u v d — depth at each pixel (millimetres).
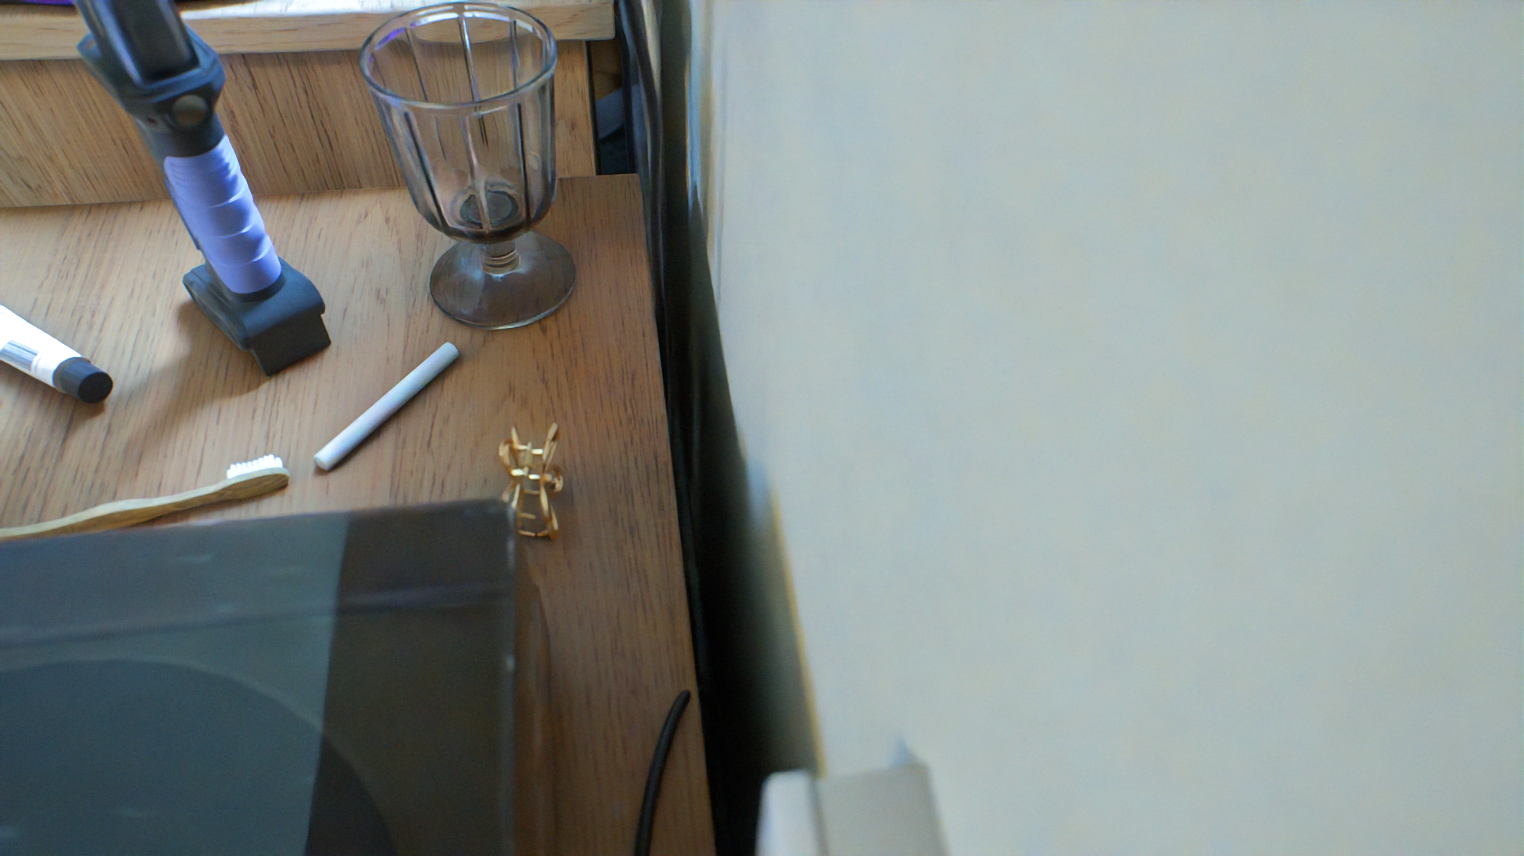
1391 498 85
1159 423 121
